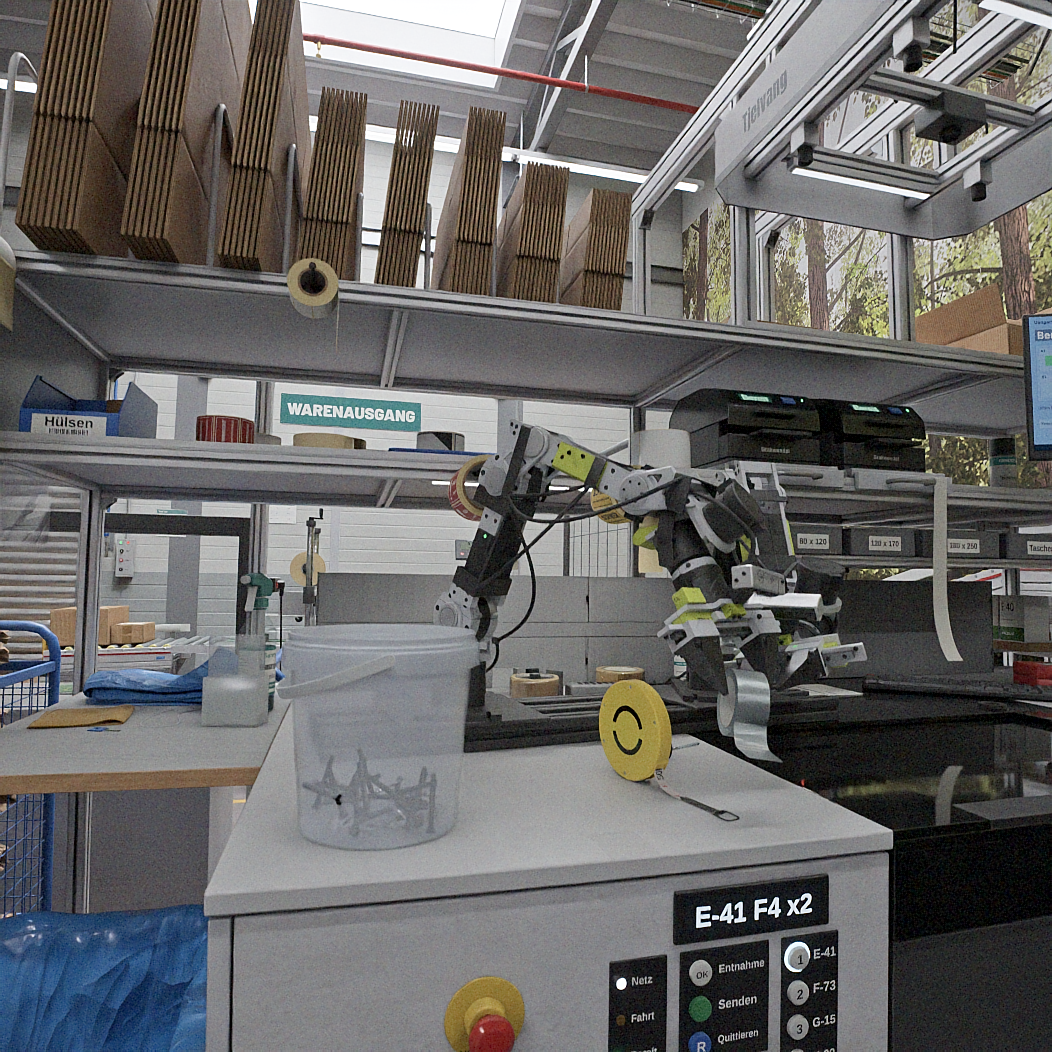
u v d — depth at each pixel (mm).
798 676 847
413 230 1272
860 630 1870
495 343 1544
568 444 978
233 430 1377
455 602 1096
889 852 727
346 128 1256
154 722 1227
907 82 1161
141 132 1078
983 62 1344
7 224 5094
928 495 1519
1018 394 1873
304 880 586
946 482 1501
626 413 6236
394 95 5504
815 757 1021
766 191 1443
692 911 658
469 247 1300
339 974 582
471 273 1297
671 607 1737
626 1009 639
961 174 1392
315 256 1229
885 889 718
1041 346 1451
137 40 1196
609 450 2434
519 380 1836
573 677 1664
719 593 836
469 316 1301
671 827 728
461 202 1295
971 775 969
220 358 1673
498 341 1530
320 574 1536
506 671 1625
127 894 2337
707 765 972
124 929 988
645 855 653
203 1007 796
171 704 1386
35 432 1116
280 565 5438
